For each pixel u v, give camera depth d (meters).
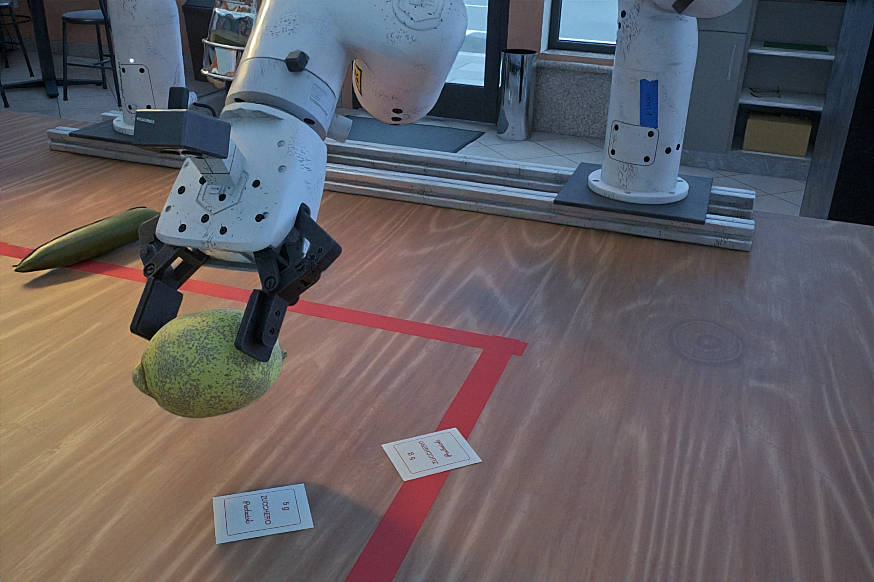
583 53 4.785
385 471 0.580
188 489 0.556
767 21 4.234
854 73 1.950
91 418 0.628
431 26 0.588
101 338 0.740
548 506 0.552
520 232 1.011
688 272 0.915
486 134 4.831
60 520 0.525
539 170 1.148
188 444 0.602
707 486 0.576
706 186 1.082
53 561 0.493
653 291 0.867
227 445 0.602
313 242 0.540
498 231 1.012
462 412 0.650
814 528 0.540
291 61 0.564
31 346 0.724
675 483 0.578
